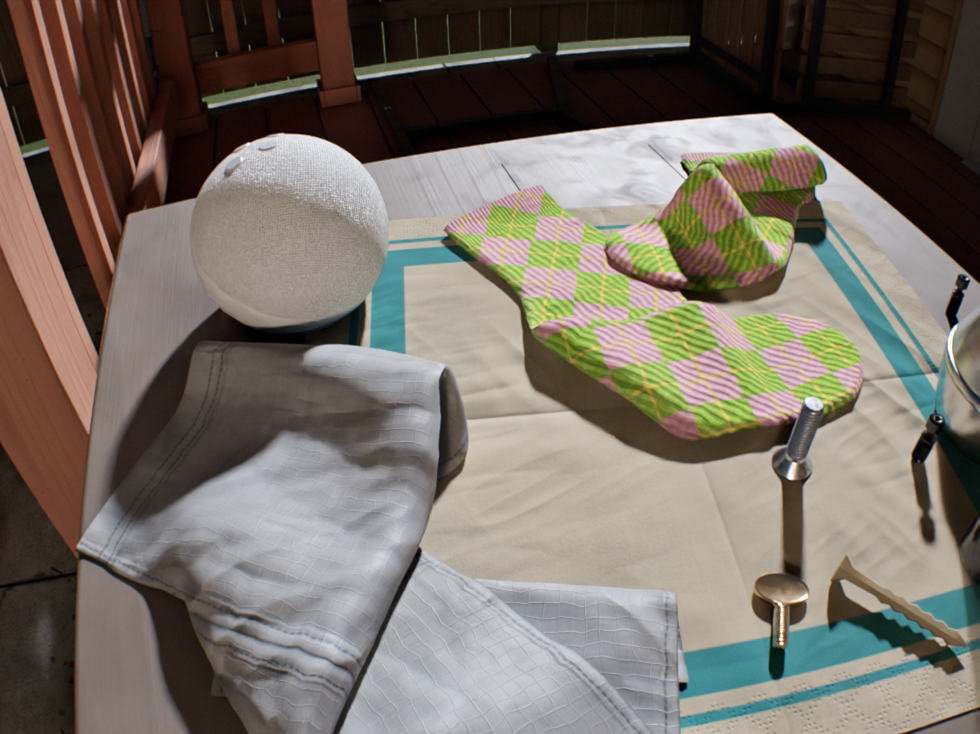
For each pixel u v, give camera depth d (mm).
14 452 593
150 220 464
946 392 296
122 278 414
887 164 1715
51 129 909
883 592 241
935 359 344
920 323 366
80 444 612
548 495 292
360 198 340
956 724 206
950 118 1781
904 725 209
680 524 279
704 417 307
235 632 223
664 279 384
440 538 278
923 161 1745
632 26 3464
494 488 296
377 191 358
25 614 1267
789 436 311
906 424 312
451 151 515
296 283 328
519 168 494
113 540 274
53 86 872
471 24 3251
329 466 284
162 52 1730
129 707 223
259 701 204
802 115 1922
